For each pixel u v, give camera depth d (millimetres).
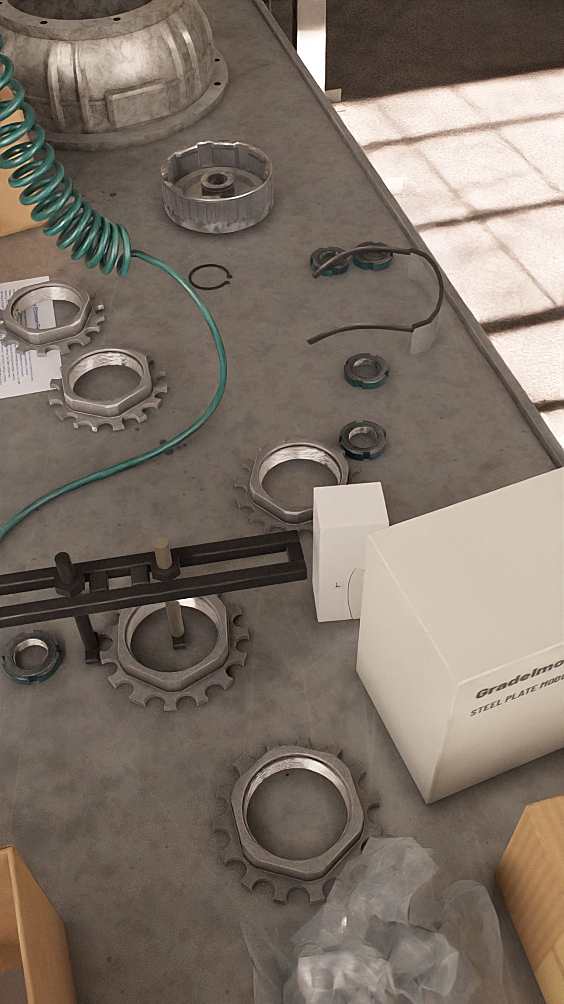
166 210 1238
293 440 947
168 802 730
